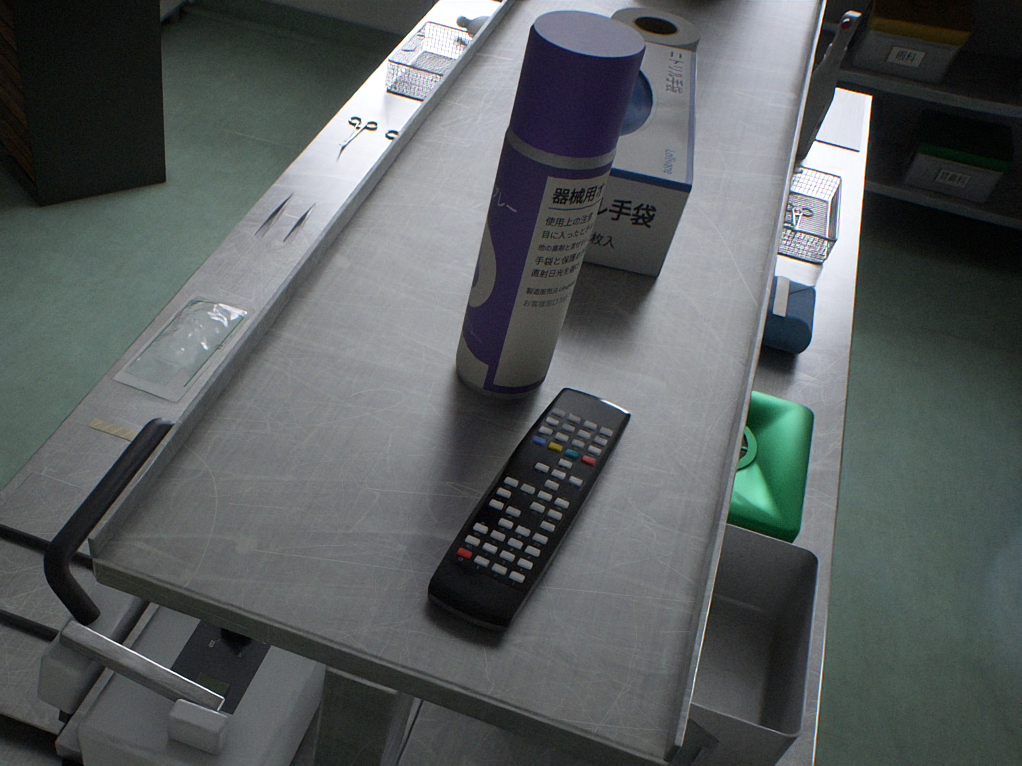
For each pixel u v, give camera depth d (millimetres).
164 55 3963
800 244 1747
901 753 2201
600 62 468
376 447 583
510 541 517
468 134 830
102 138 3151
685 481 589
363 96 1997
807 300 1590
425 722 1092
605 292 704
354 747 552
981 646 2420
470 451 588
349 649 491
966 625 2458
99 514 920
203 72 3901
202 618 514
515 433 602
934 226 3703
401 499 558
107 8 2880
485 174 791
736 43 1010
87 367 2746
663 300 705
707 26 1030
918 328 3262
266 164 3507
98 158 3191
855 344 3167
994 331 3298
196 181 3394
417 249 716
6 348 2762
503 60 928
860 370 3081
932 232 3673
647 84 768
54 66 2919
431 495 562
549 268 550
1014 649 2425
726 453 608
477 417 608
